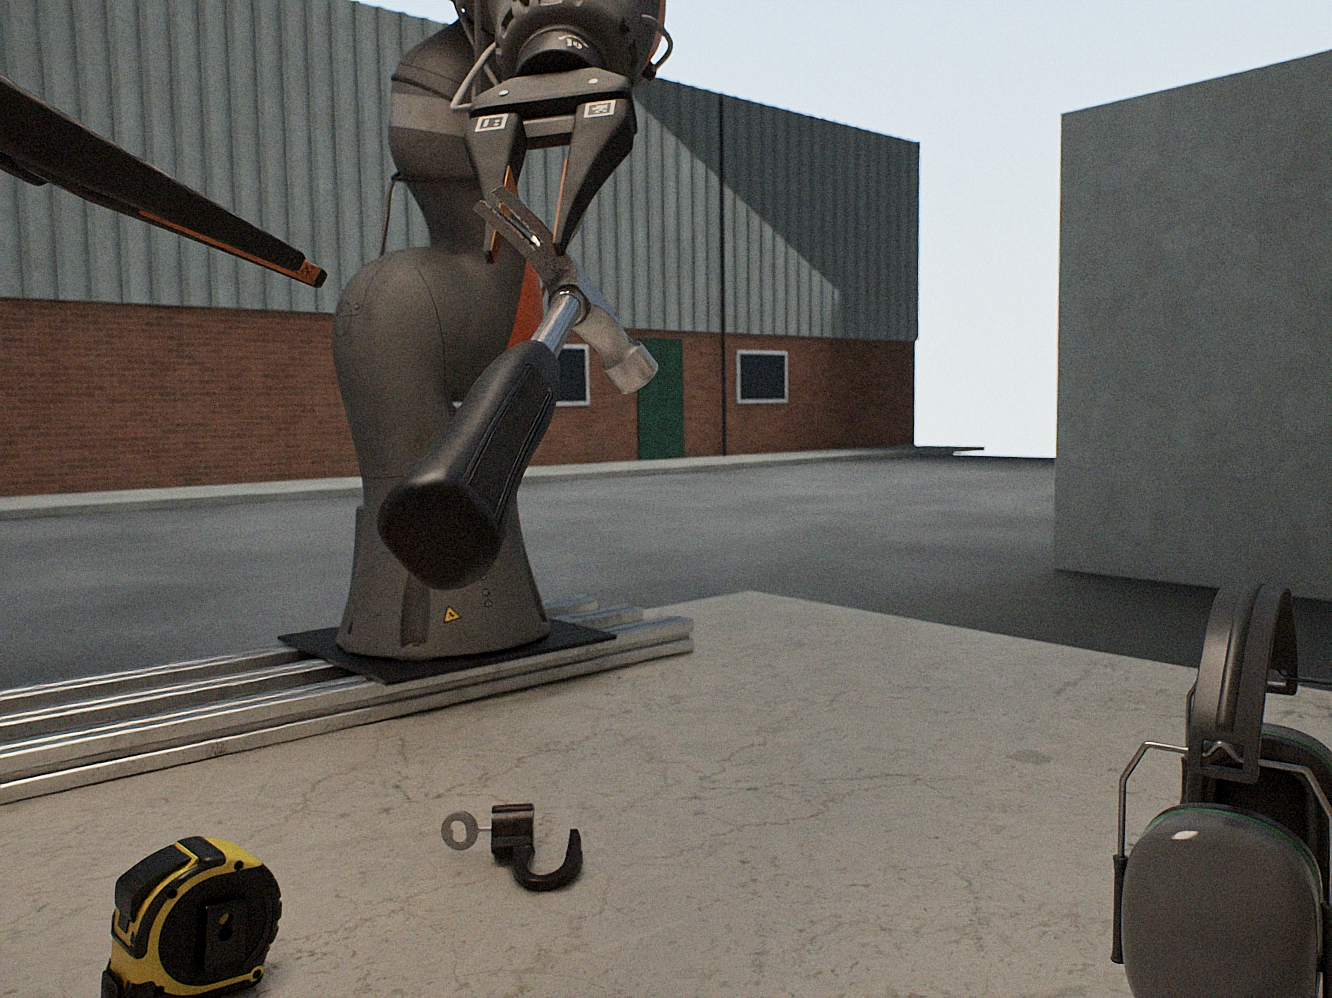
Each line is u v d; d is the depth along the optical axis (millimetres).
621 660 1251
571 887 683
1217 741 495
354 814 811
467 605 1130
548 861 722
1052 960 585
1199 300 5682
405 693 1075
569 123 655
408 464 1126
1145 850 505
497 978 575
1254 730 491
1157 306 5854
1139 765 895
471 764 920
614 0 705
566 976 576
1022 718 1031
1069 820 780
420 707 1079
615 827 778
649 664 1262
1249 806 637
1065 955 590
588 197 595
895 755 928
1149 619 4920
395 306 1101
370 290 1108
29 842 766
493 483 322
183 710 956
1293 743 618
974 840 747
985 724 1014
